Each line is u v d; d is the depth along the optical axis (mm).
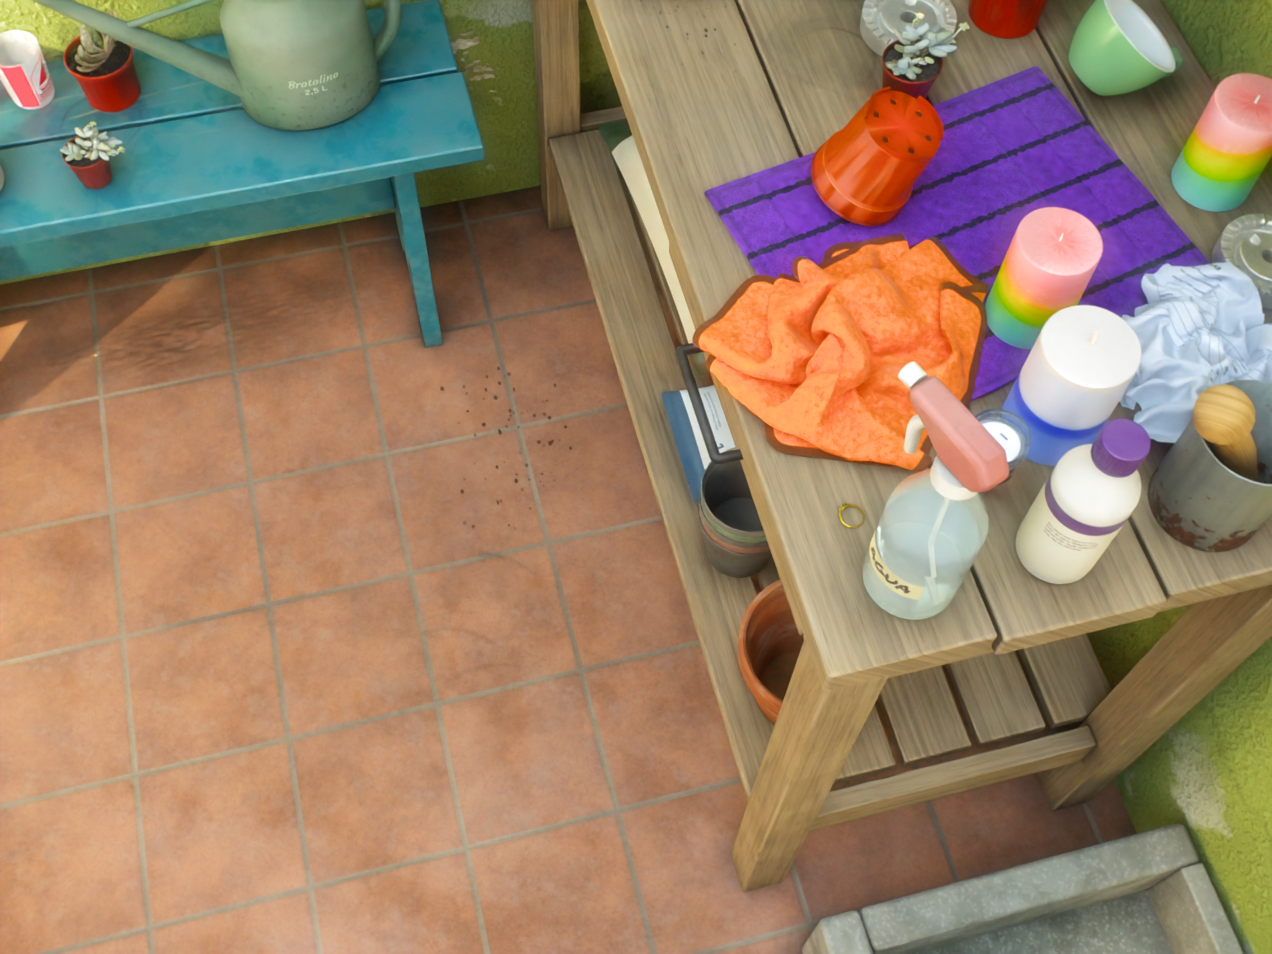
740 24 1328
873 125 1130
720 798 1837
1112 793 1853
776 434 1104
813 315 1136
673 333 2196
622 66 1298
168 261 2240
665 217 1229
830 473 1092
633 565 1998
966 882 1624
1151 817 1776
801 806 1457
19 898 1753
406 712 1884
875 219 1188
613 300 1955
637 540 2018
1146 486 1094
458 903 1763
